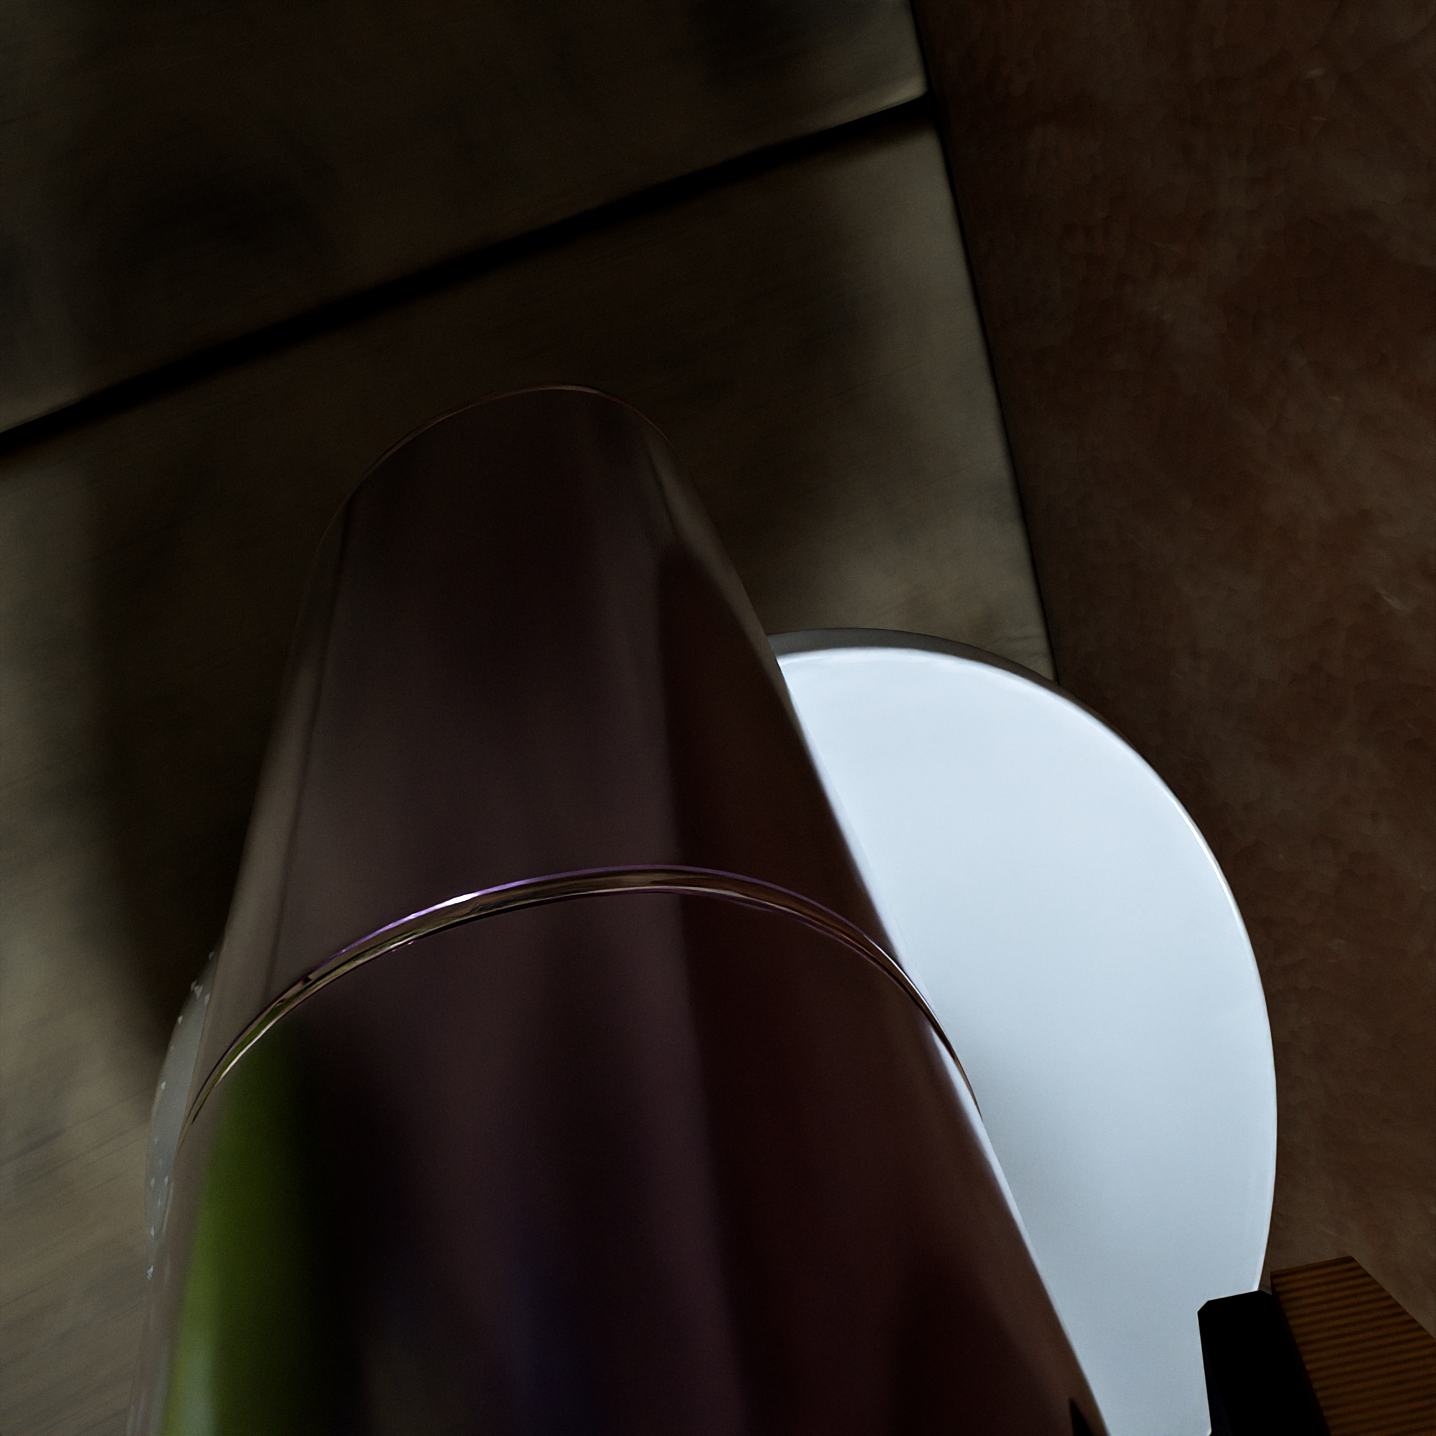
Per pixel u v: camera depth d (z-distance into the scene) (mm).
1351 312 221
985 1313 52
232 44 218
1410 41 203
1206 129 226
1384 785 240
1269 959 264
